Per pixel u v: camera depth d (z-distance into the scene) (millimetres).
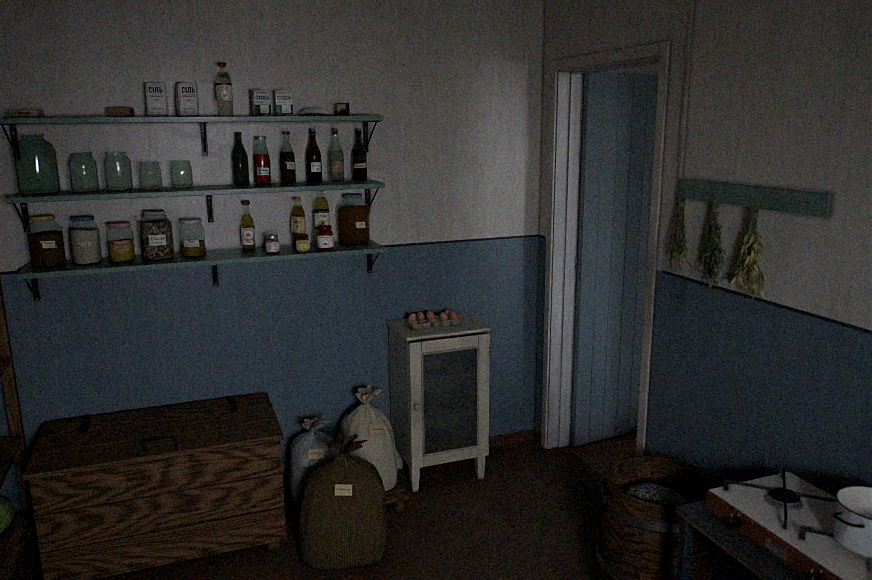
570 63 3414
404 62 3430
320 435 3373
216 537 2982
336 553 2904
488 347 3502
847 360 2144
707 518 2132
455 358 3758
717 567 2770
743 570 2638
